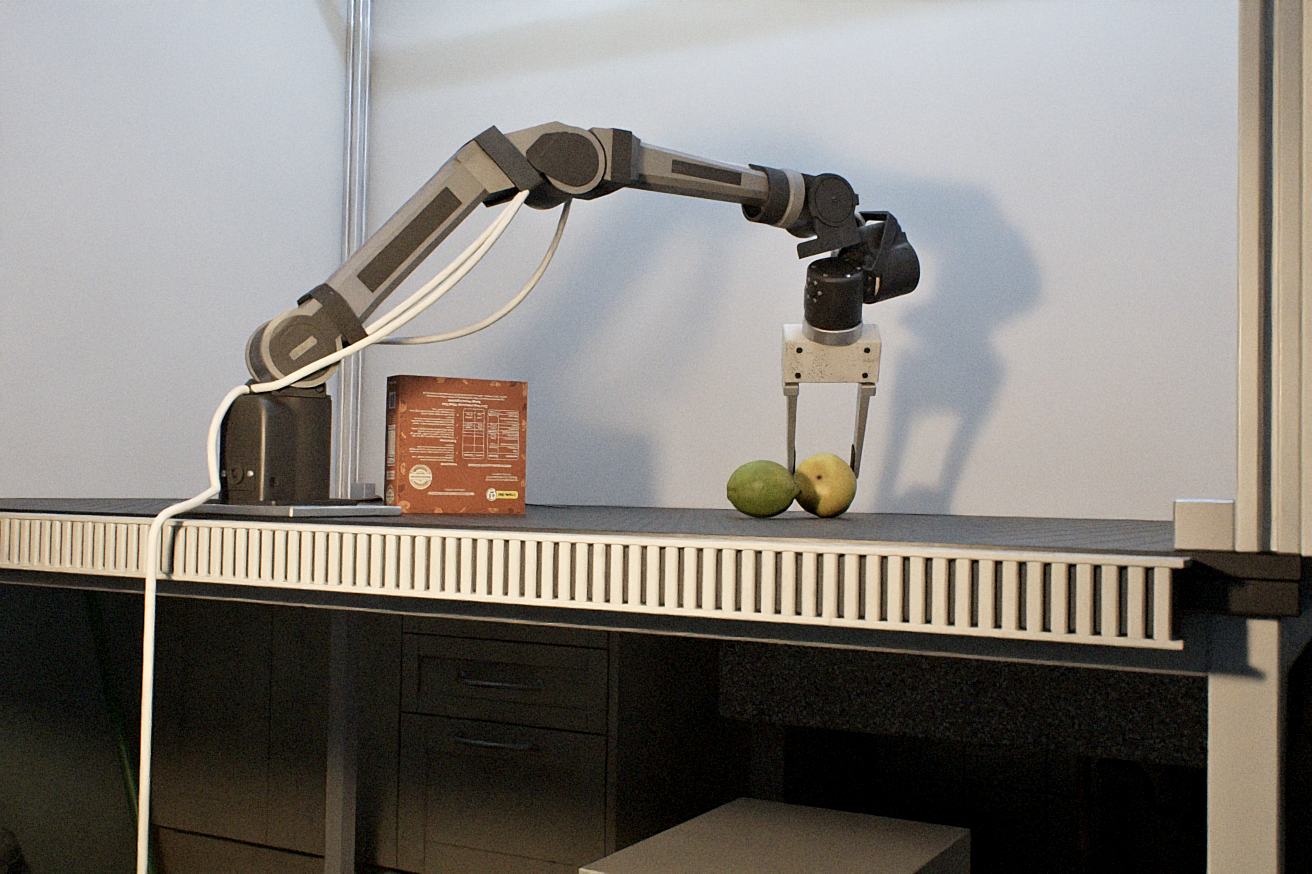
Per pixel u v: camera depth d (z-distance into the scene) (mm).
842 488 1393
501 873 2386
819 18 1839
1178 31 1615
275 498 1053
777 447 1846
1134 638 682
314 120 2144
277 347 1059
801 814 1437
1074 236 1665
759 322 1866
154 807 2781
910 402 1758
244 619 2696
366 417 2197
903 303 1767
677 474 1919
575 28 2029
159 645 2791
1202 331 1590
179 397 1909
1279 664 687
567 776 2340
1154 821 2258
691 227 1922
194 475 1933
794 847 1303
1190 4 1609
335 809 2143
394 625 2514
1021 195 1698
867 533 907
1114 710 1945
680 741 2497
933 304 1748
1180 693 1905
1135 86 1636
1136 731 1931
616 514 1386
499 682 2354
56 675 2627
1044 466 1672
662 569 816
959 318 1731
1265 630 689
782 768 2237
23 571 1156
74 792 2664
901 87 1779
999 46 1718
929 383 1747
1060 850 2503
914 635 778
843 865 1244
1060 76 1680
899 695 2093
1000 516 1697
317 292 1082
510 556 866
